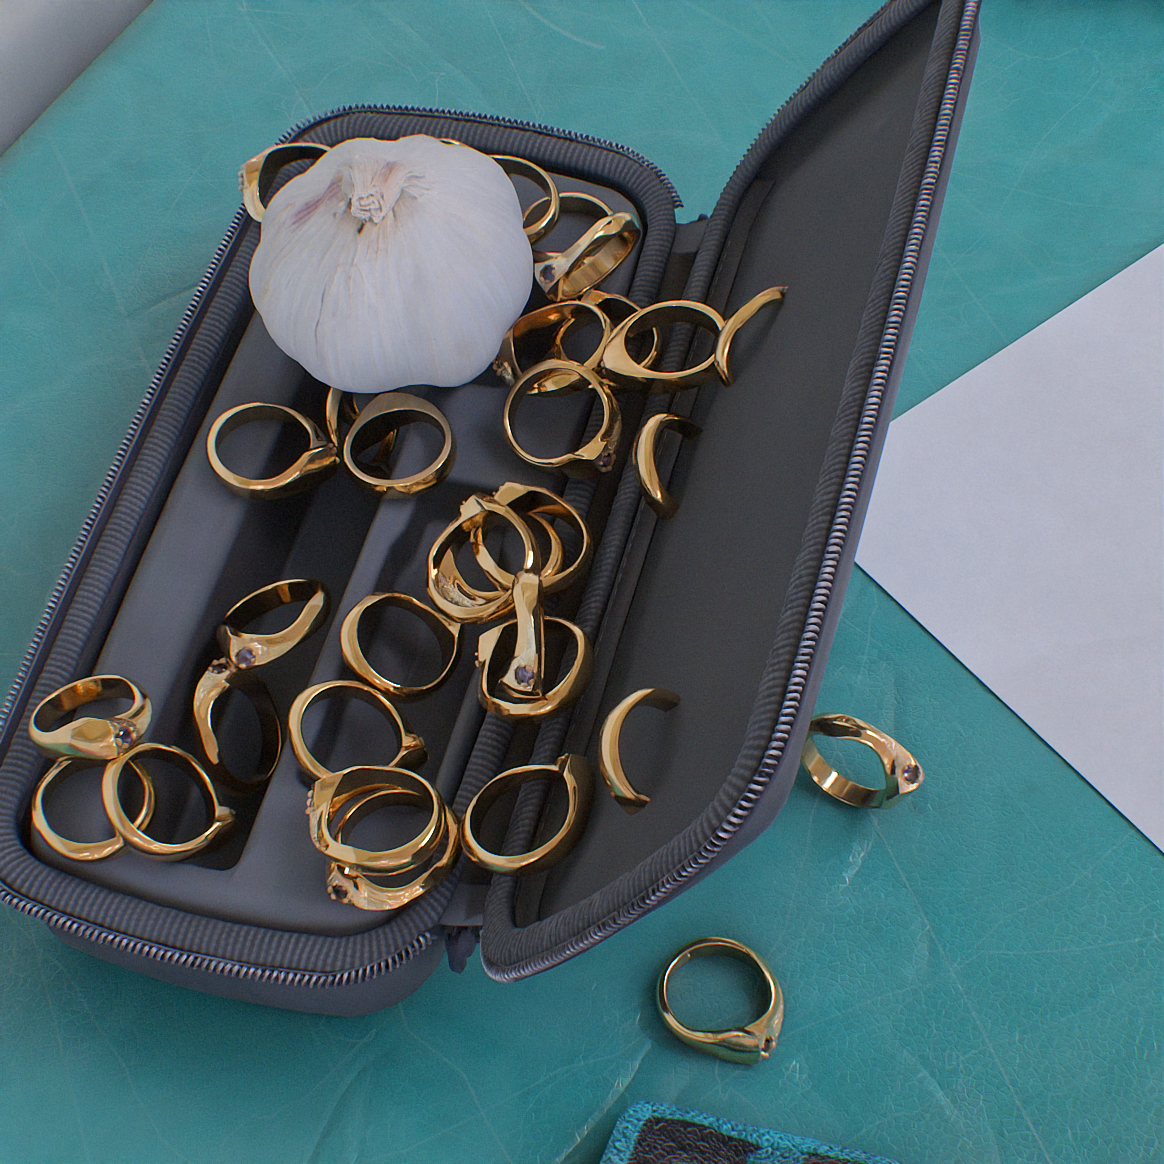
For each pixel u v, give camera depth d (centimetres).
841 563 36.5
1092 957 44.2
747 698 38.2
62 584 45.7
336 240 45.2
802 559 37.1
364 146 46.3
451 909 41.9
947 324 52.8
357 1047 43.5
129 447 47.5
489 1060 43.3
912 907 44.9
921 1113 42.6
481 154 47.0
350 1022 43.8
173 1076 43.2
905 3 46.2
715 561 42.3
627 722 42.0
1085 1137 42.3
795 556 39.4
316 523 49.6
